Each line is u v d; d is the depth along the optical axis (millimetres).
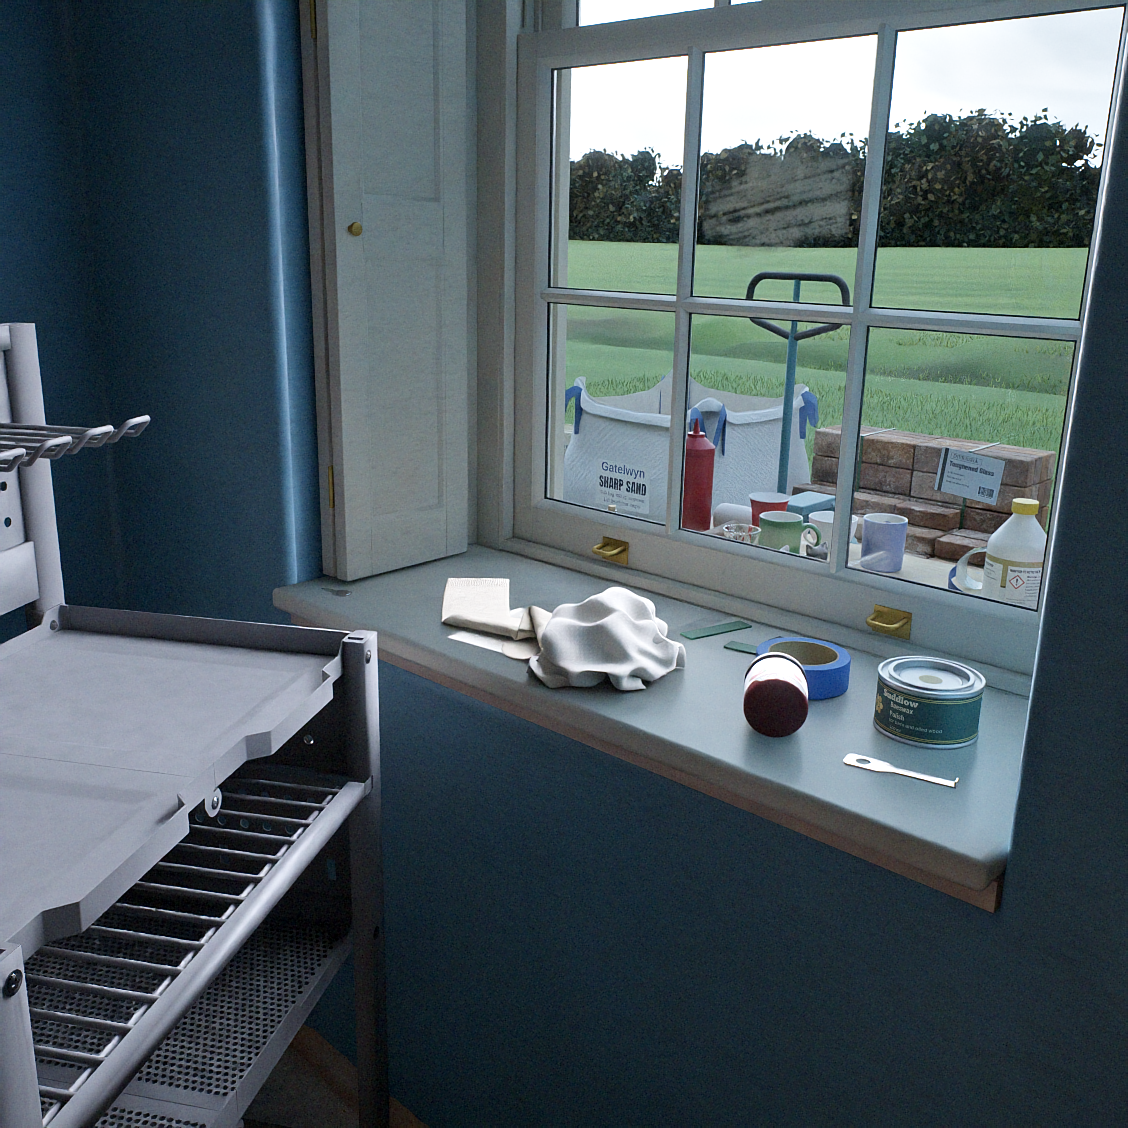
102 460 1912
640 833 1232
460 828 1452
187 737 1106
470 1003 1510
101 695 1202
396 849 1561
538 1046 1426
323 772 1335
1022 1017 962
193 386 1696
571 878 1323
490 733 1374
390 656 1488
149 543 1889
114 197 1748
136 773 1021
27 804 974
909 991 1034
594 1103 1372
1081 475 845
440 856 1493
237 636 1336
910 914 1018
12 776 1013
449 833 1470
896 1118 1071
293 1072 1857
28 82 1710
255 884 1122
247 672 1273
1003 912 959
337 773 1333
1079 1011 926
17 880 861
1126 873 879
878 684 1176
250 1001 1278
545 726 1307
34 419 1308
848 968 1076
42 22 1708
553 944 1368
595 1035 1347
